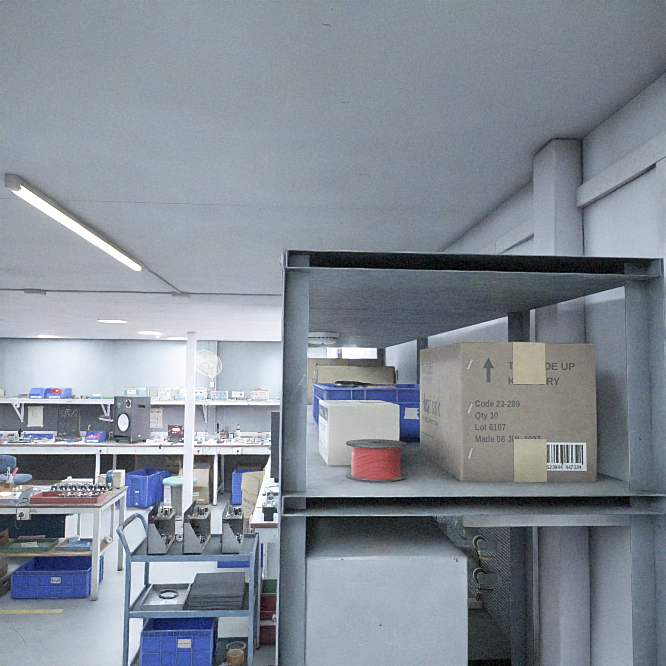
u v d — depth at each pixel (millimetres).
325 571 742
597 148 1077
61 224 1851
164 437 8598
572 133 1109
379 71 888
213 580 3402
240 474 7934
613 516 794
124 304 4103
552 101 980
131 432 7796
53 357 8663
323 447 1006
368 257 772
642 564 764
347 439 945
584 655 1068
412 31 783
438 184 1417
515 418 825
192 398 6838
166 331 6918
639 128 946
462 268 845
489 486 783
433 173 1340
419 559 751
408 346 2839
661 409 757
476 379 826
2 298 3830
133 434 7821
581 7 728
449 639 747
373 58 852
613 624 999
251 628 3160
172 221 1798
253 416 8799
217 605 3206
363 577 745
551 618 1105
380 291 932
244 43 817
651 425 778
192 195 1529
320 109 1019
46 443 7788
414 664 742
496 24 766
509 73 890
